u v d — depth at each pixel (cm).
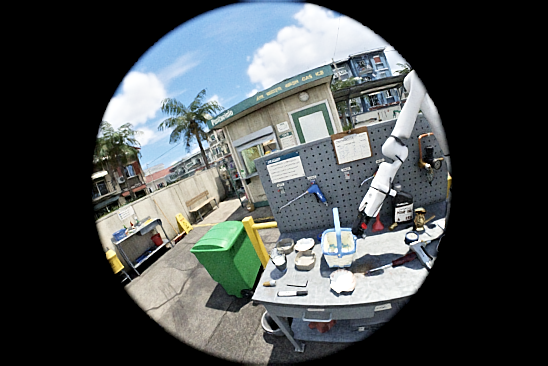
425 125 53.1
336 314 46.8
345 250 66.5
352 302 41.1
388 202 72.8
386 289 39.1
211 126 326.0
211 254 129.2
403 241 54.0
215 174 620.9
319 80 240.9
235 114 298.5
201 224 427.5
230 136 368.8
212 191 583.5
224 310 131.8
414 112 38.5
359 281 47.8
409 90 40.8
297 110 296.5
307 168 82.5
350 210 82.1
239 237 148.8
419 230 53.8
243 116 340.4
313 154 78.9
